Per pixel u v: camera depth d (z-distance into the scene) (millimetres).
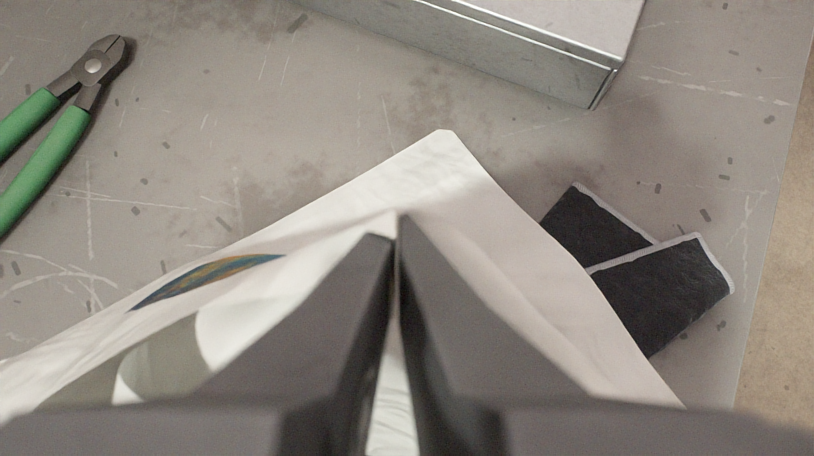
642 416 52
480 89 455
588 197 425
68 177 420
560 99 439
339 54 460
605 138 446
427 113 447
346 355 79
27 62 447
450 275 100
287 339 82
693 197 434
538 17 388
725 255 421
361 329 88
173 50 455
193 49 456
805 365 1285
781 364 1284
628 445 50
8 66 445
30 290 394
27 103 422
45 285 395
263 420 51
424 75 457
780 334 1304
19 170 420
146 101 441
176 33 460
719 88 464
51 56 450
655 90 461
